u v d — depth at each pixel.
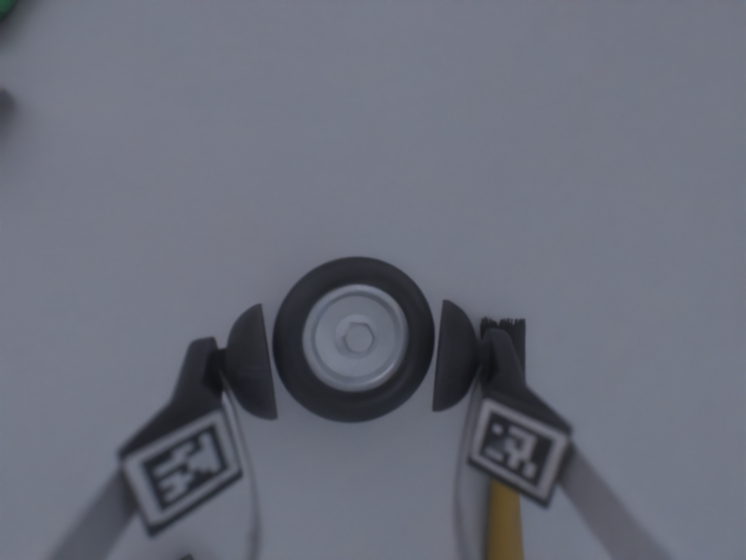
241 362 0.082
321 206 0.141
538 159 0.175
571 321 0.176
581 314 0.178
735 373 0.210
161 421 0.061
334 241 0.142
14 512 0.109
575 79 0.185
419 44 0.159
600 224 0.185
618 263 0.188
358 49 0.150
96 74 0.121
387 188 0.150
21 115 0.114
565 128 0.182
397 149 0.153
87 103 0.120
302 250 0.138
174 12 0.129
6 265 0.111
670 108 0.206
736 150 0.221
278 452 0.132
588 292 0.181
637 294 0.190
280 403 0.133
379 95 0.152
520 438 0.068
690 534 0.192
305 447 0.135
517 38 0.175
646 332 0.191
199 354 0.083
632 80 0.198
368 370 0.106
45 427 0.112
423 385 0.151
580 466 0.061
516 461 0.069
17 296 0.111
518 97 0.174
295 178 0.139
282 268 0.136
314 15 0.145
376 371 0.106
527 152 0.174
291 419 0.134
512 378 0.075
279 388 0.133
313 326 0.099
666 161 0.202
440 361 0.084
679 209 0.204
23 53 0.115
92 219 0.118
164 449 0.060
